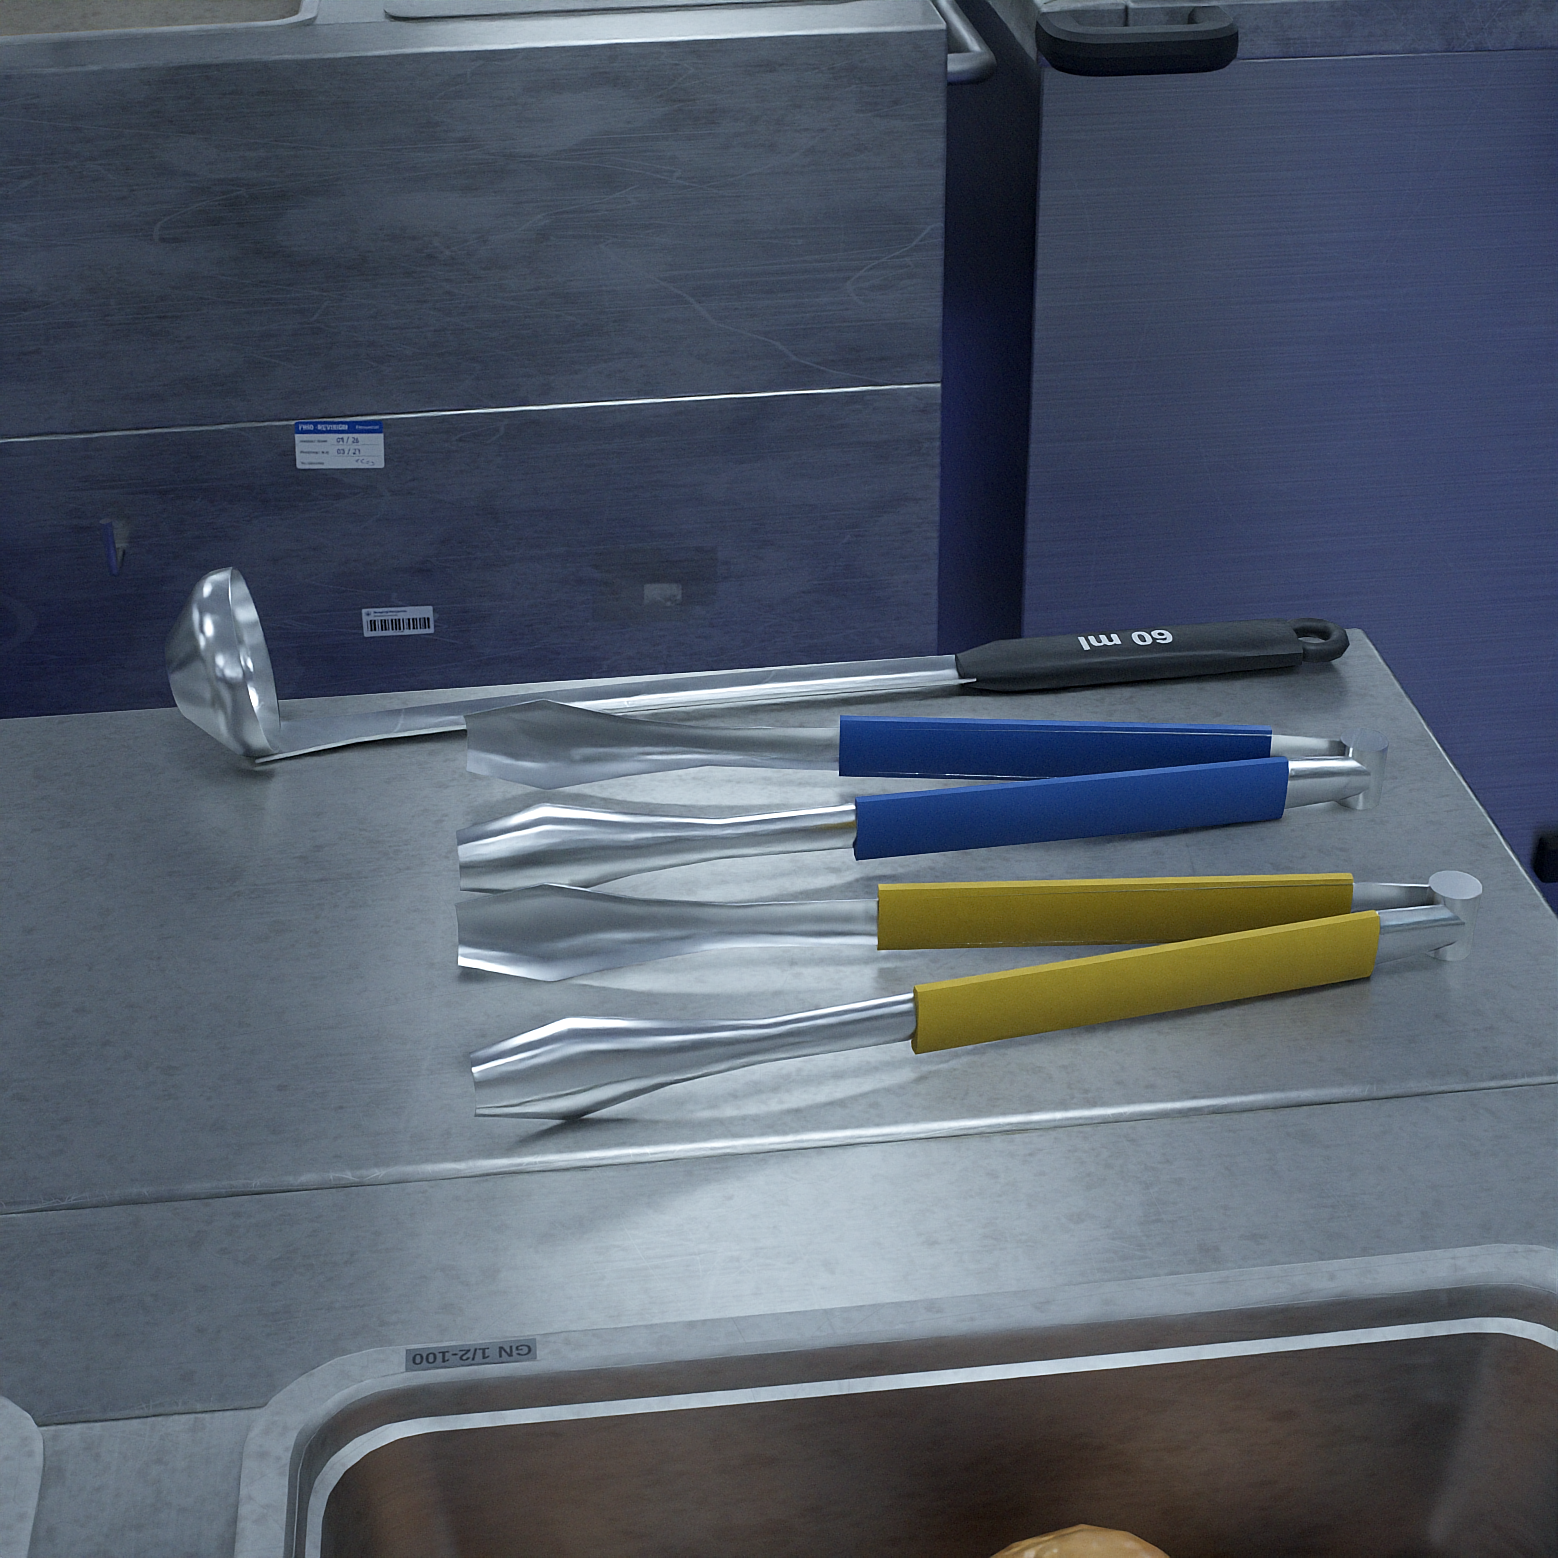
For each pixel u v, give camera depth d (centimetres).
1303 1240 60.6
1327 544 189.4
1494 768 201.7
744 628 182.7
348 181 162.7
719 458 175.7
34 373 166.8
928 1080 66.2
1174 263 176.5
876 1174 63.0
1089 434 182.5
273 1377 57.0
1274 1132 64.1
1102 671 84.0
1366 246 177.5
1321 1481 60.6
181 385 168.4
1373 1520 61.4
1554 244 179.1
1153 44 161.1
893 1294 59.2
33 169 159.8
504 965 70.2
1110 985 67.1
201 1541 52.8
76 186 160.7
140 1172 63.4
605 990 70.0
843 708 83.6
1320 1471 60.5
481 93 160.8
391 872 75.3
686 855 73.5
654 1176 63.0
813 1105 65.4
